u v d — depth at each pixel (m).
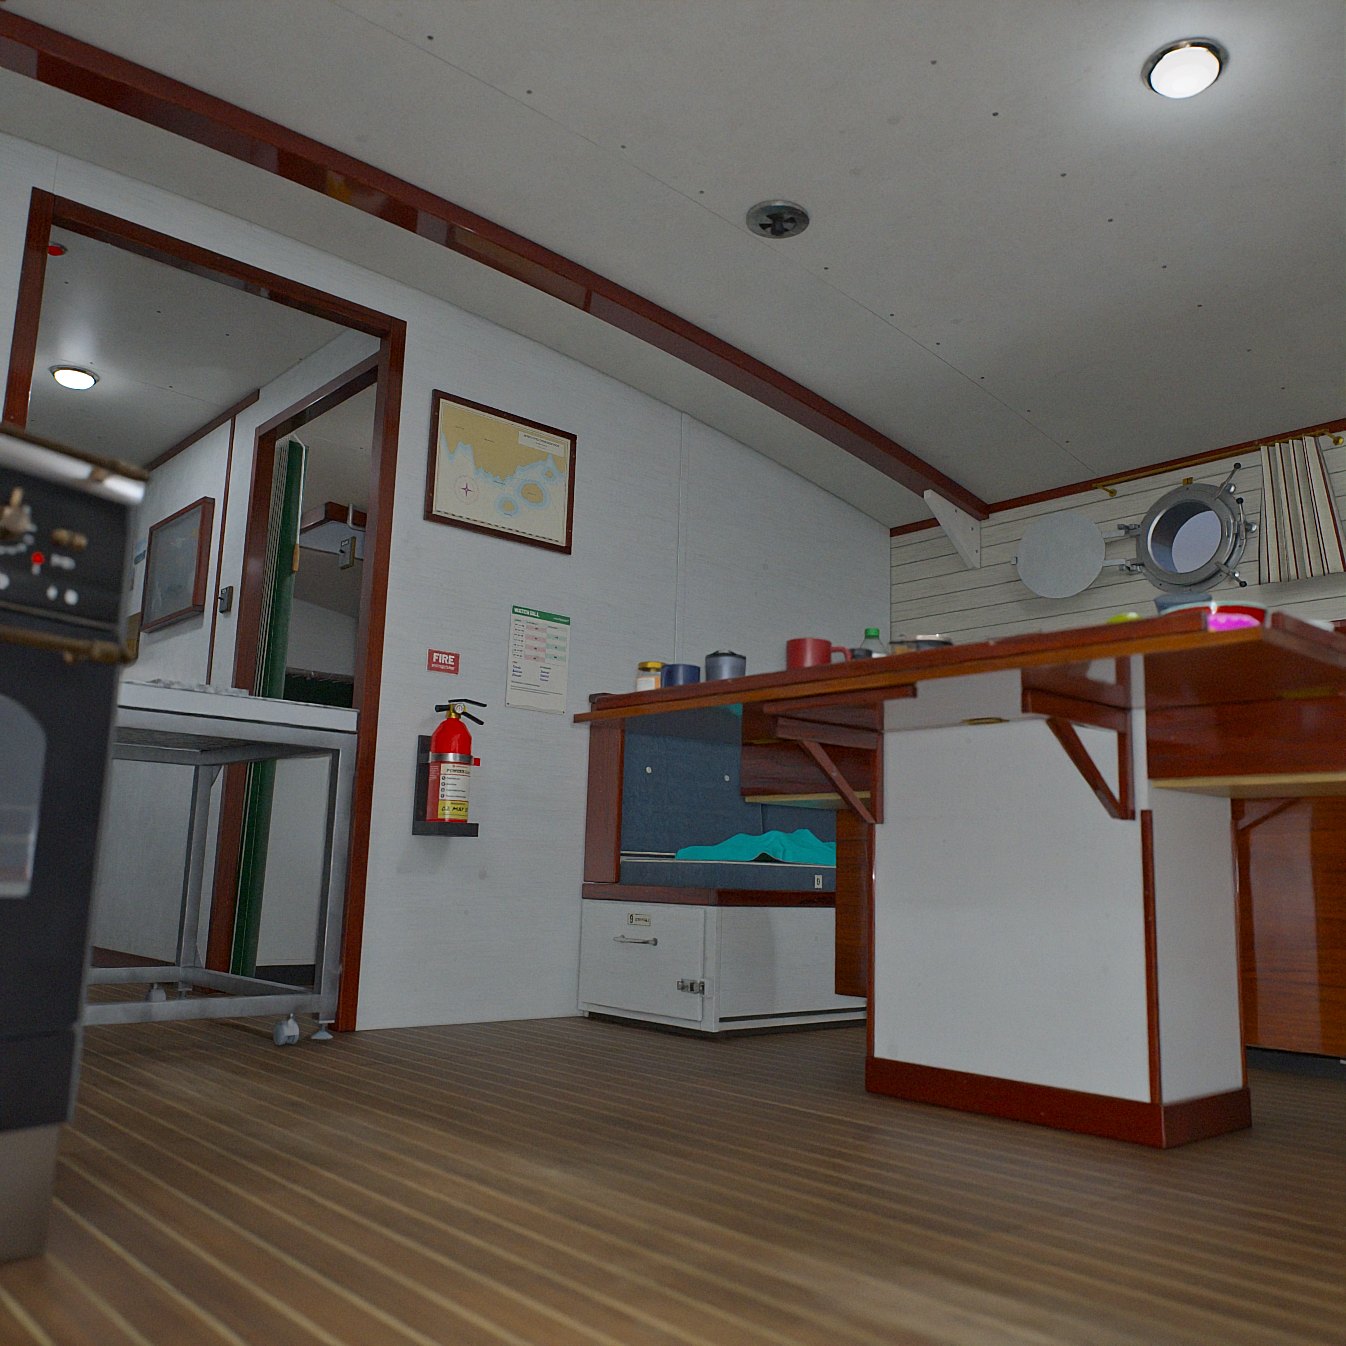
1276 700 1.914
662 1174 1.691
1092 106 2.480
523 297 3.427
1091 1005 2.078
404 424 3.346
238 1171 1.636
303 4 2.309
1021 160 2.665
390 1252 1.312
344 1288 1.196
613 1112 2.120
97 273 3.398
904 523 4.701
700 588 4.040
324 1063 2.549
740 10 2.286
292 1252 1.302
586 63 2.453
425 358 3.414
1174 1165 1.845
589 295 3.280
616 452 3.855
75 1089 1.290
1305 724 1.876
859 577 4.608
